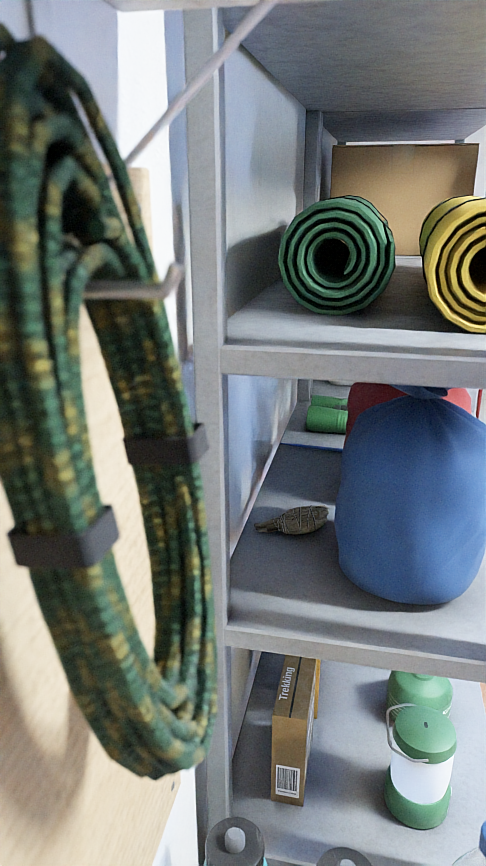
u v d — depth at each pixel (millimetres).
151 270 341
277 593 801
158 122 344
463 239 641
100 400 416
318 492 1069
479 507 717
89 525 274
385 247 730
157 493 385
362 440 748
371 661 713
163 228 563
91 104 288
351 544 766
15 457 258
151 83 510
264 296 905
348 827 905
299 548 902
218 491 675
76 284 275
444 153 1378
